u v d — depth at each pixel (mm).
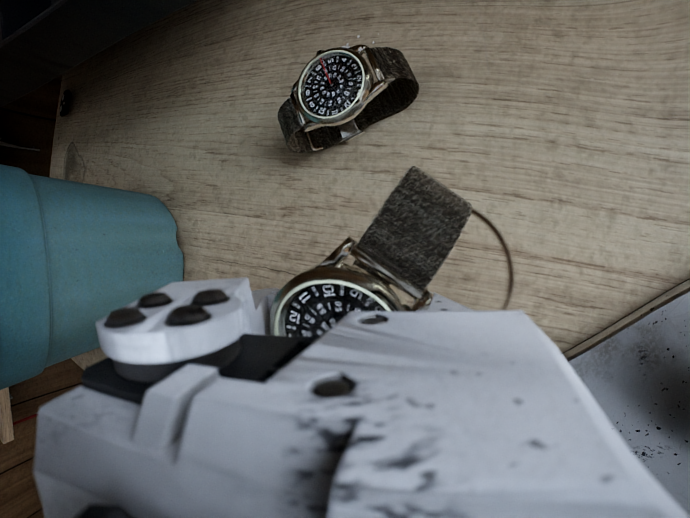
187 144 267
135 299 232
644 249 140
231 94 244
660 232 136
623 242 145
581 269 156
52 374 866
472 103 174
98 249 200
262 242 238
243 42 238
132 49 308
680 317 125
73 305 182
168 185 280
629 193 142
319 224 218
